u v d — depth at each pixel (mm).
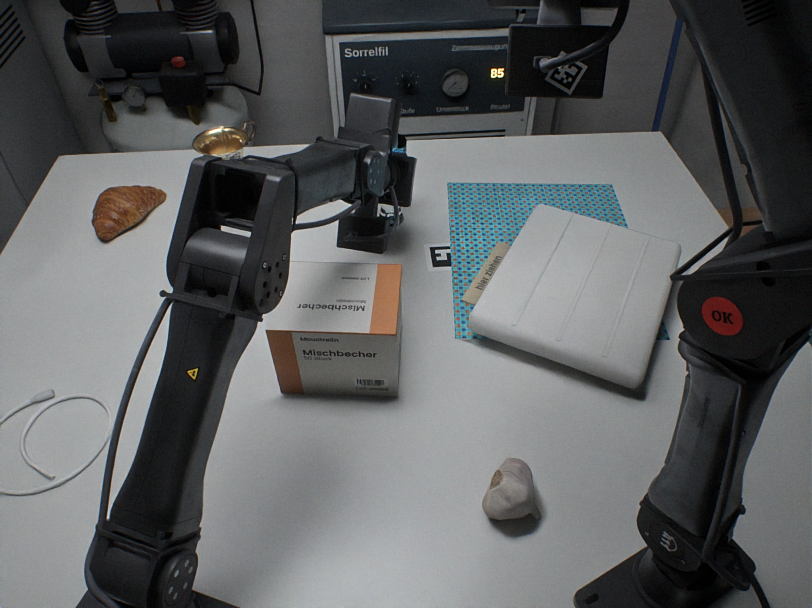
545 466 720
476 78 1449
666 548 546
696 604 596
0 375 805
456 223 1036
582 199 1088
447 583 625
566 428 756
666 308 903
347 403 780
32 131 1695
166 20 1532
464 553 647
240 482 702
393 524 669
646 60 2061
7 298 906
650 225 1041
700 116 2081
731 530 545
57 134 1841
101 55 1546
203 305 510
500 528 666
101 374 808
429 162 1170
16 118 1616
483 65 1428
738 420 400
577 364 781
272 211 506
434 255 981
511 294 841
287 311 724
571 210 1065
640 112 2201
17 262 962
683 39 2022
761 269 339
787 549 651
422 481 705
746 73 310
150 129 1582
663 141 1233
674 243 921
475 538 658
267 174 510
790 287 327
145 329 865
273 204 506
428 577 629
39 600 608
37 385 795
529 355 838
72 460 719
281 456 726
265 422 759
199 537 545
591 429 756
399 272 773
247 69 1929
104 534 498
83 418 760
